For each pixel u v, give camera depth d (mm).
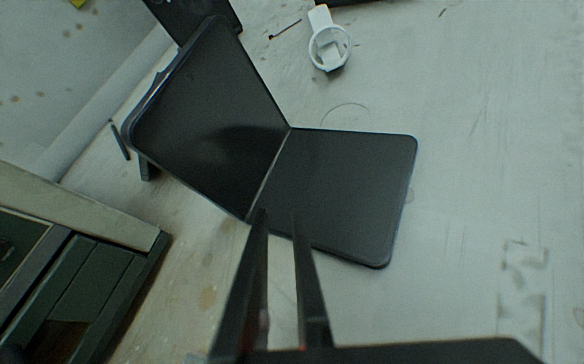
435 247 171
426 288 162
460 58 242
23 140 417
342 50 322
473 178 184
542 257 147
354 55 307
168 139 158
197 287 229
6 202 159
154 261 250
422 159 206
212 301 215
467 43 248
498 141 190
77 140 478
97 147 466
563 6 226
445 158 199
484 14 258
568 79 192
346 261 189
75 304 192
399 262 175
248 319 52
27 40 404
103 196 372
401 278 170
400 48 282
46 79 429
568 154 168
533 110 191
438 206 183
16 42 395
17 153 414
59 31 434
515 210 164
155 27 565
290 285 197
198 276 235
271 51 392
